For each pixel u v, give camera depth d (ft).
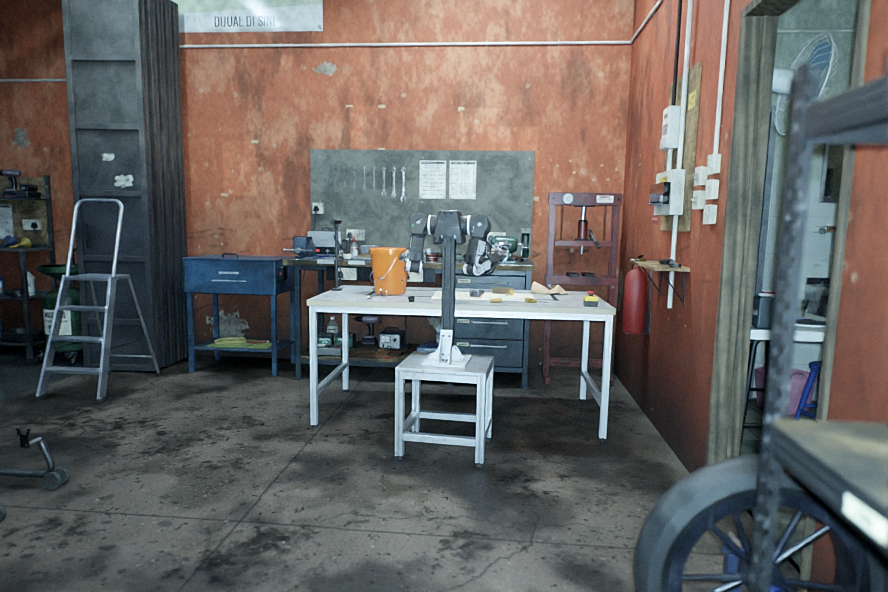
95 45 14.234
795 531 7.823
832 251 13.355
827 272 13.425
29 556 6.926
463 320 14.207
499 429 11.490
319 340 15.847
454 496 8.643
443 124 15.737
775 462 3.552
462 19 15.349
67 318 15.755
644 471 9.647
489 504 8.417
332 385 14.338
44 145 16.854
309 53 15.827
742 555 4.728
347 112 15.933
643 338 12.907
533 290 12.657
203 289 14.945
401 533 7.590
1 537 7.322
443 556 7.085
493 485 9.029
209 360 16.629
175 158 15.778
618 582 6.633
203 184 16.564
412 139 15.863
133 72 14.293
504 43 15.266
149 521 7.773
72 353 15.832
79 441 10.484
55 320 13.029
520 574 6.750
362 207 16.084
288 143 16.191
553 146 15.544
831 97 2.921
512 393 13.943
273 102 16.085
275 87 16.028
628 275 12.377
